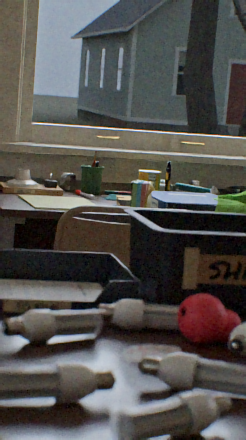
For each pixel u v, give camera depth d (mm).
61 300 1619
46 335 1435
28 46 3519
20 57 3460
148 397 1238
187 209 3142
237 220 1931
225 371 1266
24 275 1857
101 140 3627
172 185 3548
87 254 1875
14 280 1828
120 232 2954
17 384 1162
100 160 3579
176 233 1631
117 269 1816
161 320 1560
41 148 3484
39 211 2933
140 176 3380
